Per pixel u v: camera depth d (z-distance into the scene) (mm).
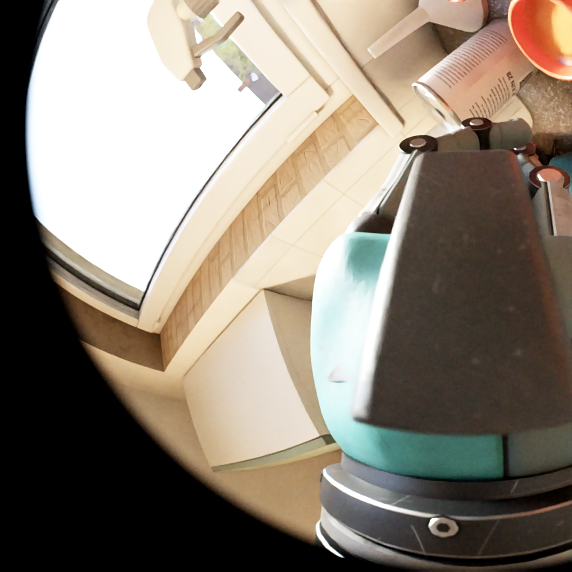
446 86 214
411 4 344
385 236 50
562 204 86
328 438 170
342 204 422
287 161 453
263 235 351
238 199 401
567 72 147
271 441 140
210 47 132
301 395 218
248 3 276
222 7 249
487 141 110
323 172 391
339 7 282
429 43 396
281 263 376
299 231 381
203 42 125
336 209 418
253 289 353
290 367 256
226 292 307
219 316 302
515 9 138
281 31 350
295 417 185
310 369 287
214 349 277
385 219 61
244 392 209
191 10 109
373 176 443
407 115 434
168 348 214
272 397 208
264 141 388
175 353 205
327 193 392
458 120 215
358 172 418
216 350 275
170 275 279
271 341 284
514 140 110
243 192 406
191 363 241
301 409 196
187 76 123
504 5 230
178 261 296
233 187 369
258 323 312
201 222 331
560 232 74
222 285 308
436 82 216
